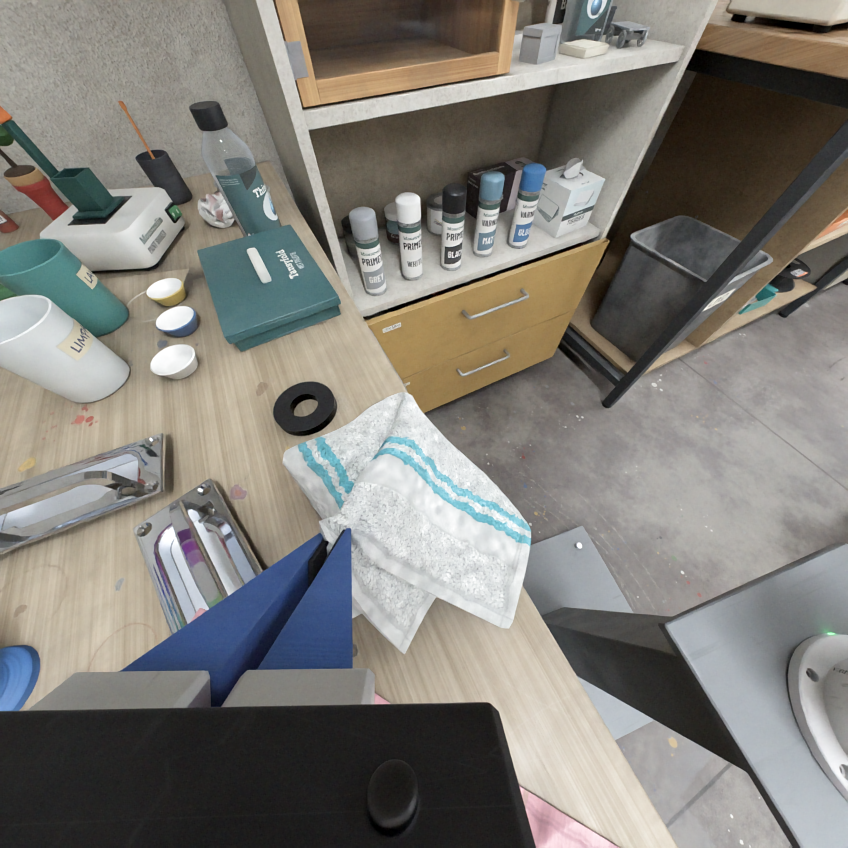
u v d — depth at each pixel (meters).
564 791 0.162
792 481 1.023
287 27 0.340
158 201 0.425
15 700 0.182
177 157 0.589
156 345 0.345
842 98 0.482
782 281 1.323
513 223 0.749
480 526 0.220
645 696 0.416
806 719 0.219
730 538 0.934
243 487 0.254
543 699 0.182
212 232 0.472
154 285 0.380
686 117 0.906
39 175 0.435
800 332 1.385
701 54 0.596
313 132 0.643
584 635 0.545
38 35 0.438
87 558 0.228
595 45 0.513
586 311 1.250
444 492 0.218
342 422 0.286
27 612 0.210
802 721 0.221
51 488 0.210
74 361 0.271
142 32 0.473
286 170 0.629
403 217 0.606
